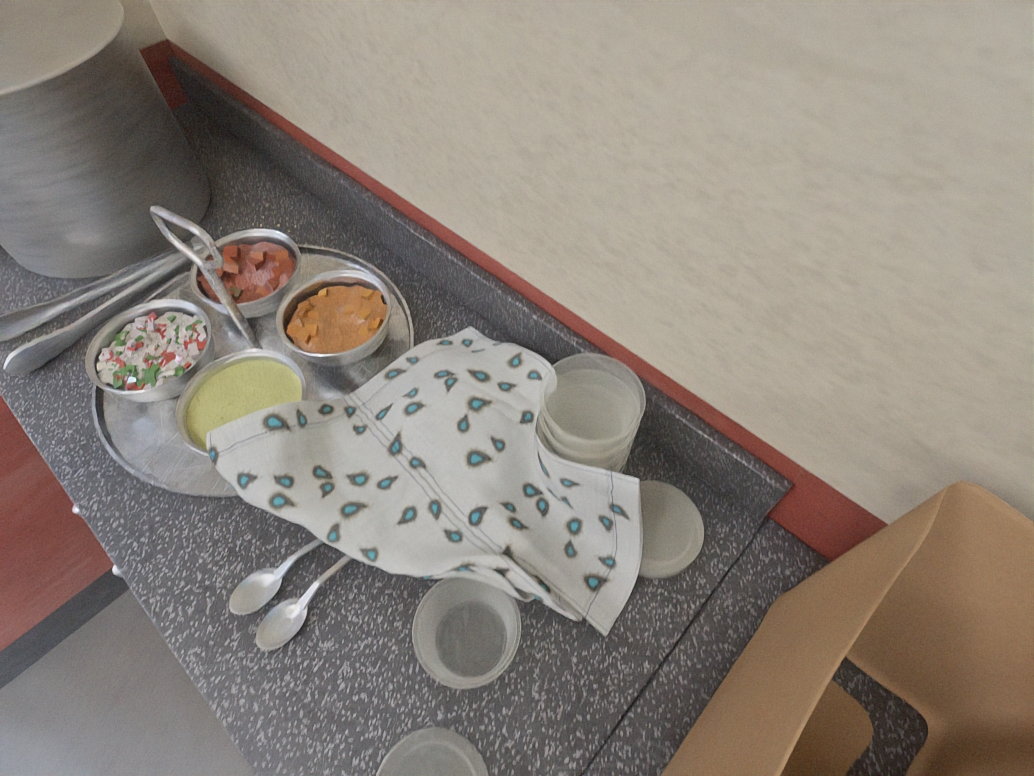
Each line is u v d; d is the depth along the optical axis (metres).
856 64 0.238
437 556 0.432
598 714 0.398
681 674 0.412
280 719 0.396
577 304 0.488
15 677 1.236
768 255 0.325
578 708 0.400
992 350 0.272
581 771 0.380
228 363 0.511
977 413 0.297
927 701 0.392
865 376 0.330
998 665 0.317
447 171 0.500
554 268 0.479
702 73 0.286
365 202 0.624
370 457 0.486
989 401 0.288
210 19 0.643
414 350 0.556
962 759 0.347
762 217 0.313
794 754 0.384
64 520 1.097
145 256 0.641
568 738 0.390
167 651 1.266
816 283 0.315
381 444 0.489
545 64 0.352
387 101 0.498
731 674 0.392
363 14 0.446
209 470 0.497
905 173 0.251
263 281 0.587
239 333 0.583
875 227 0.274
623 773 0.379
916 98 0.231
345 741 0.389
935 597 0.317
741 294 0.357
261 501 0.441
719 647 0.422
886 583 0.240
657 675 0.412
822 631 0.272
